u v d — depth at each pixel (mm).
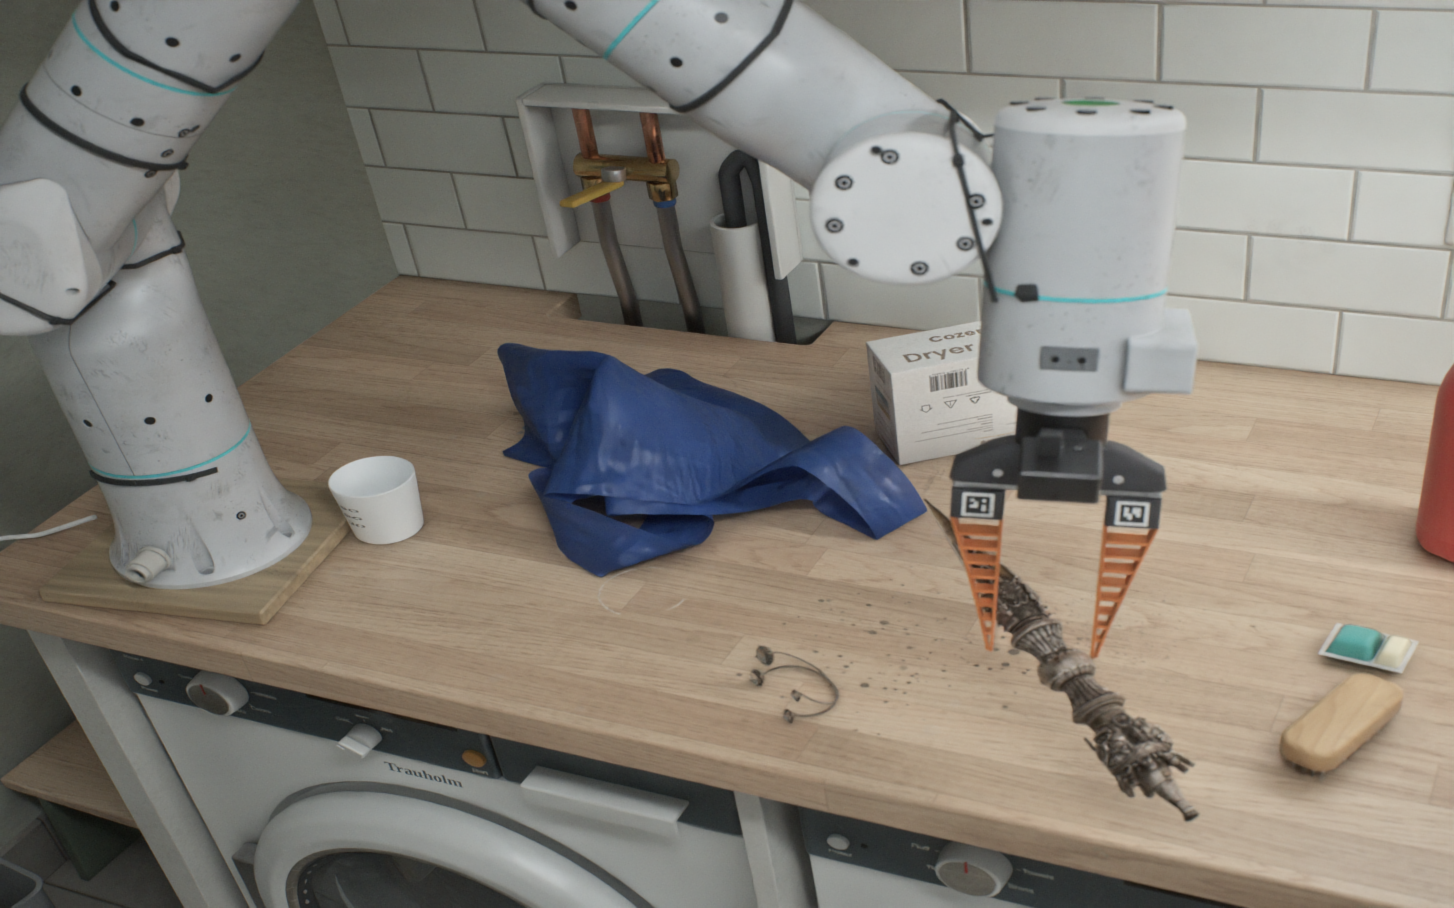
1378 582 1260
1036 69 1442
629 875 1457
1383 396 1482
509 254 1824
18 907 1929
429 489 1508
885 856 1281
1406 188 1382
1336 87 1351
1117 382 967
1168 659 1209
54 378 1288
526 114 1630
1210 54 1374
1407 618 1221
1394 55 1316
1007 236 954
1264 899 1038
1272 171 1418
